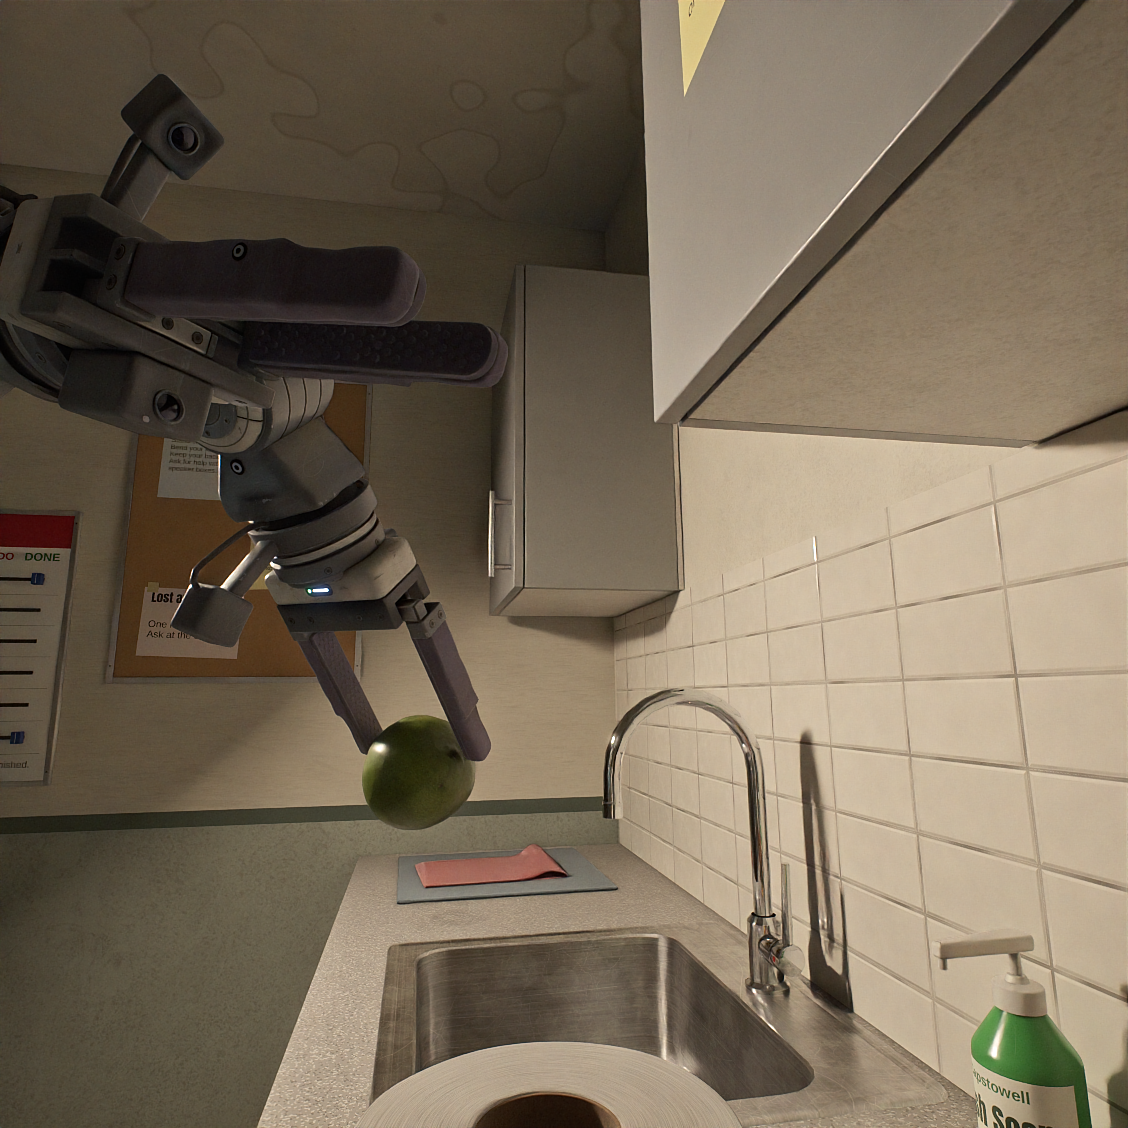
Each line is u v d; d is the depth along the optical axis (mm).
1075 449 569
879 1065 709
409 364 230
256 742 1736
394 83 1644
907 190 299
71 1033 1562
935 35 253
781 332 414
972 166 285
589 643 1933
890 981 771
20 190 1874
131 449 1793
